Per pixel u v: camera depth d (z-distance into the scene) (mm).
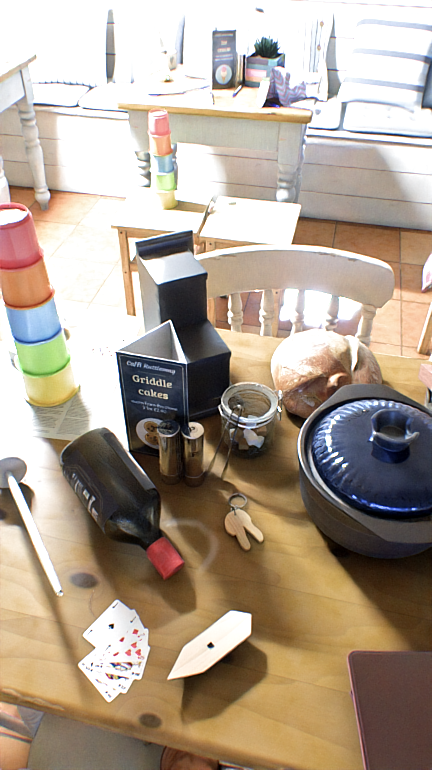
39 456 969
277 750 659
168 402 880
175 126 2366
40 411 1045
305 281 1295
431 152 2883
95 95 3101
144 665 725
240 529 861
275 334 2404
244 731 673
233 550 845
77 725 959
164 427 865
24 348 973
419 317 2568
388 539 728
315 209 3198
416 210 3085
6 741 1346
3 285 899
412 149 2893
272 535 863
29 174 3426
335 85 3204
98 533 863
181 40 3087
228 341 1198
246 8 2988
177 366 827
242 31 3021
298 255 1266
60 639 748
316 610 780
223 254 1256
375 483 763
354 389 928
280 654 737
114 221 2228
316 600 790
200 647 716
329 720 682
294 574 818
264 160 3083
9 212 864
